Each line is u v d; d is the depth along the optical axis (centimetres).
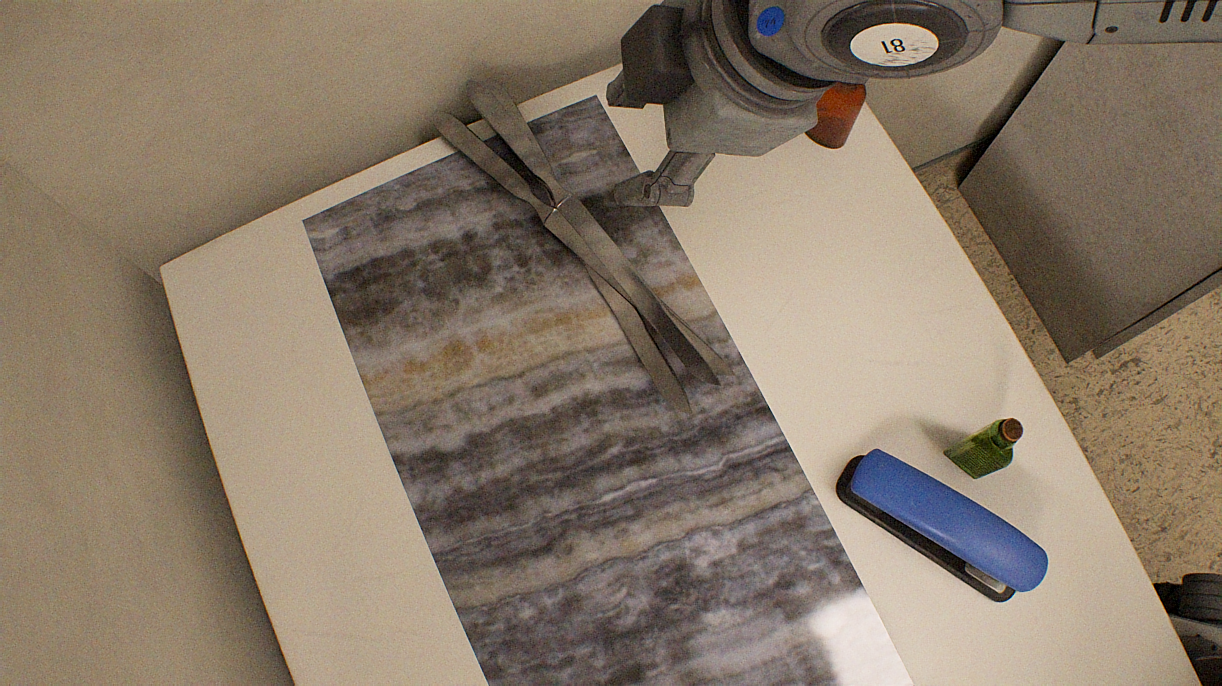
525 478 56.3
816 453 56.8
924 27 23.9
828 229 61.7
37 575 35.9
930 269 60.8
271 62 53.8
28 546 36.1
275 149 62.2
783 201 62.4
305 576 54.5
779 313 59.8
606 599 54.0
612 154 63.5
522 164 61.3
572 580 54.4
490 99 62.4
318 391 58.3
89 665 36.7
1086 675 52.0
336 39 54.8
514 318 59.7
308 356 59.0
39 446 40.9
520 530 55.3
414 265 60.9
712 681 52.4
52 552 38.0
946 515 50.0
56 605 36.3
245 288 60.6
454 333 59.4
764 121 33.3
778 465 56.5
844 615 53.5
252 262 61.3
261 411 57.9
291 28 51.9
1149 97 94.0
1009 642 52.8
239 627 56.3
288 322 59.8
